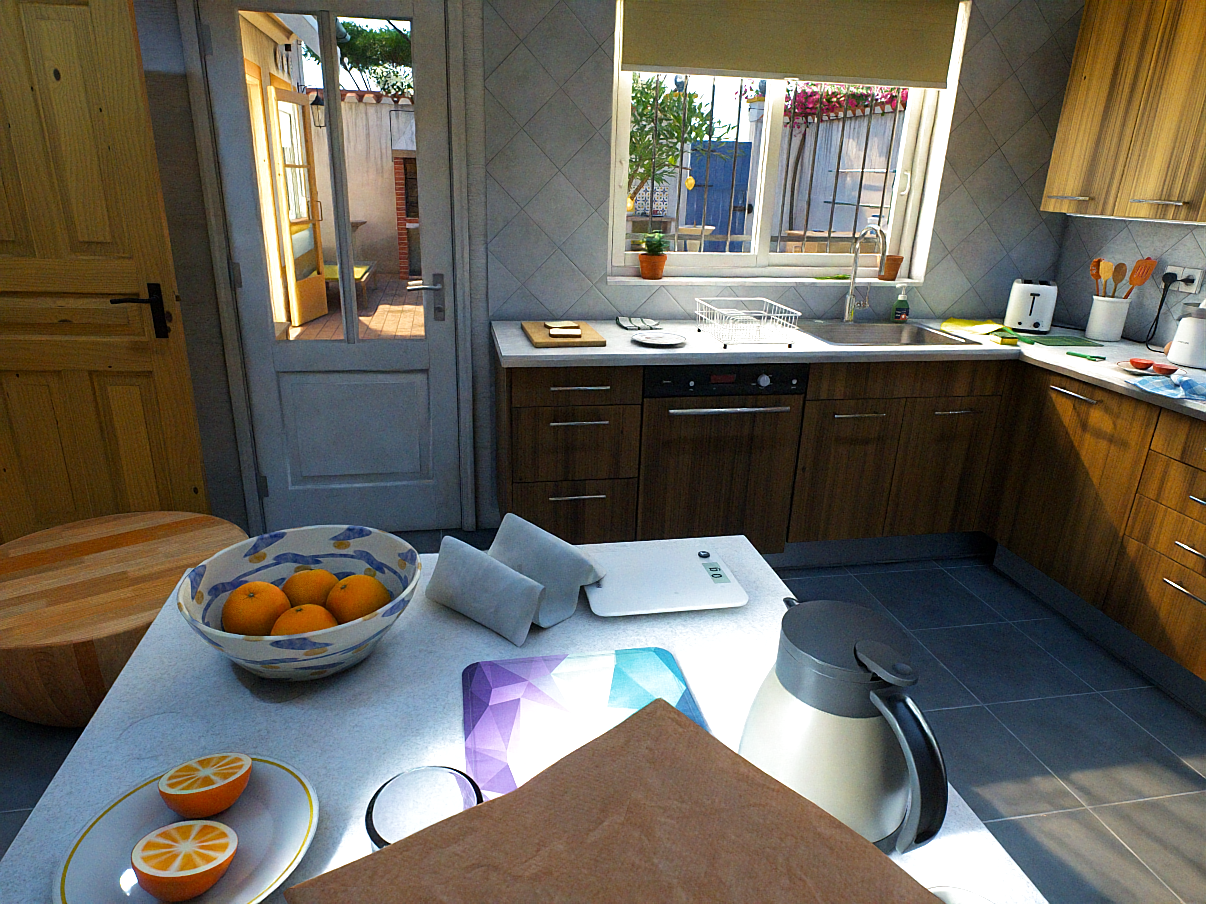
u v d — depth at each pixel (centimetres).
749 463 279.4
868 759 63.4
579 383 256.5
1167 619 229.3
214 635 78.7
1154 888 170.7
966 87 305.0
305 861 64.8
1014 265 335.7
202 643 93.7
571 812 25.6
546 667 90.7
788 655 65.7
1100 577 252.5
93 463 267.2
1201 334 253.4
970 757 208.2
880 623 68.2
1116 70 267.1
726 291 315.4
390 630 97.5
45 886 61.8
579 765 27.6
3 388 256.9
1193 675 228.7
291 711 82.5
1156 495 231.4
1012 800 194.0
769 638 98.3
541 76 275.1
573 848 24.3
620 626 99.9
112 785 72.0
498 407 293.8
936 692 234.4
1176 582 223.7
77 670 189.8
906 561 315.1
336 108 268.0
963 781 199.7
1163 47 249.5
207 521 252.0
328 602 90.6
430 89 270.7
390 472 316.3
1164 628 230.3
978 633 266.0
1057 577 270.6
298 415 301.3
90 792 71.1
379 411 306.7
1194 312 253.6
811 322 317.5
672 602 102.5
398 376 304.1
